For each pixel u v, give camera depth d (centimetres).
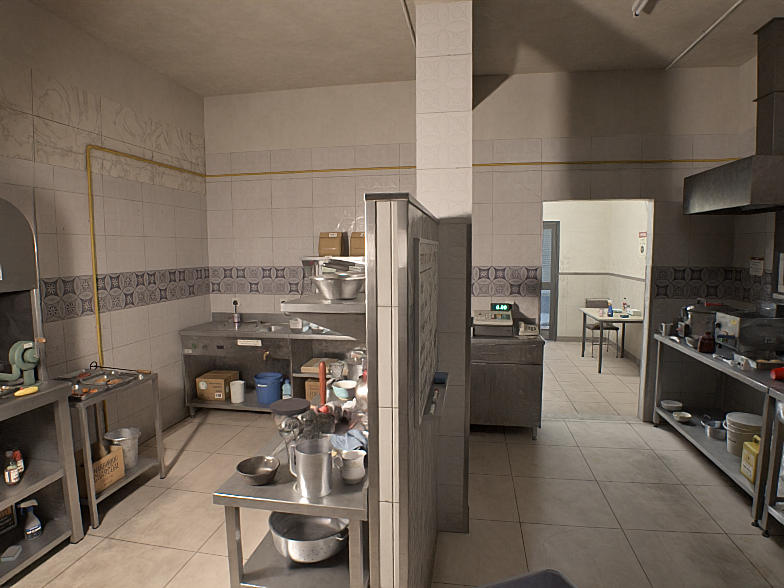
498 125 433.1
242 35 341.8
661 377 416.3
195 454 374.6
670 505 290.3
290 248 480.6
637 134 412.7
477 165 436.4
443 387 202.8
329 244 449.0
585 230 799.0
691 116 403.0
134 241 384.2
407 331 132.8
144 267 397.1
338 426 213.6
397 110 447.8
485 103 433.1
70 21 307.2
